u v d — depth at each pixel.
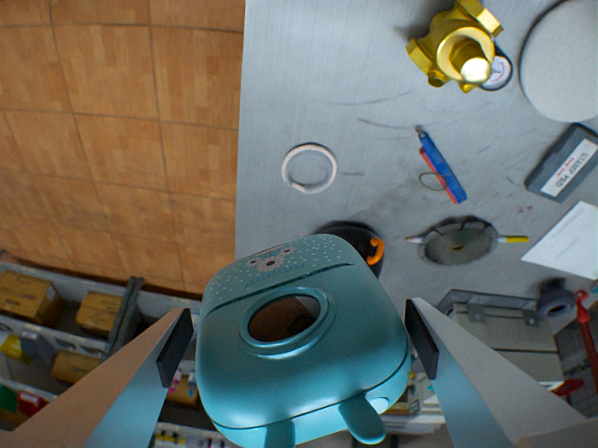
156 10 1.107
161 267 2.268
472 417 0.074
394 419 2.026
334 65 0.371
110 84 1.333
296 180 0.497
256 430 0.106
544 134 0.394
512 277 0.614
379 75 0.373
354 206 0.523
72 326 2.559
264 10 0.332
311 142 0.449
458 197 0.474
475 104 0.382
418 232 0.550
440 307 0.699
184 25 1.146
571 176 0.416
